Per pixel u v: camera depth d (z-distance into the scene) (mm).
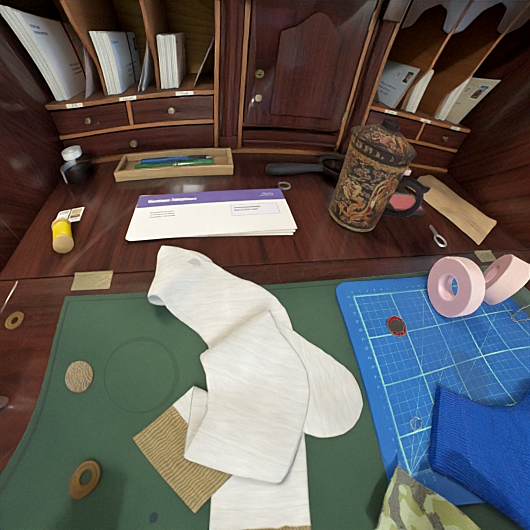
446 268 240
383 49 321
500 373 210
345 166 295
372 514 140
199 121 399
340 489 149
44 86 314
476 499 148
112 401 177
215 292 253
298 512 137
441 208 410
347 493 147
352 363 218
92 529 126
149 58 325
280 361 209
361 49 320
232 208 338
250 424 167
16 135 266
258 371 201
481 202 450
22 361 183
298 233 323
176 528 128
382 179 265
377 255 312
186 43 419
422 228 362
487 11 348
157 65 328
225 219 323
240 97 375
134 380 192
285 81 357
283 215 337
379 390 199
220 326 229
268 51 317
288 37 299
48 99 321
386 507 138
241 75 344
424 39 350
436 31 332
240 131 426
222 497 141
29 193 293
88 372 187
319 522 136
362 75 355
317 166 420
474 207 423
